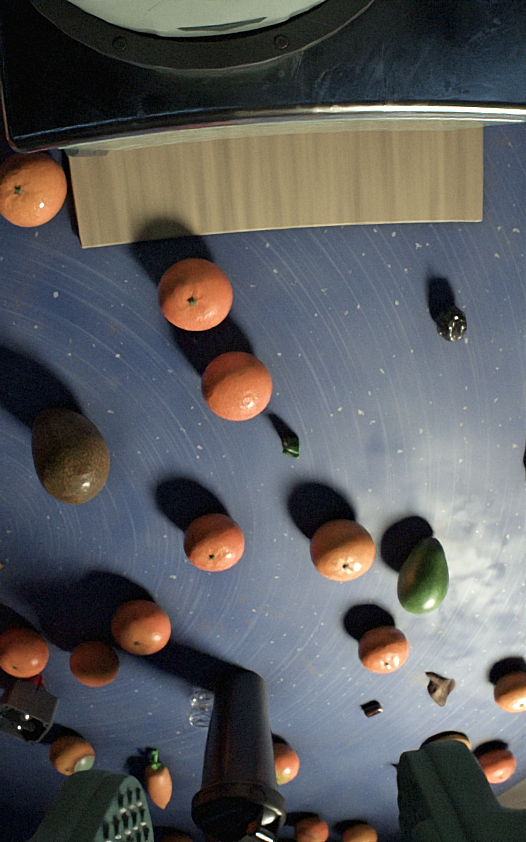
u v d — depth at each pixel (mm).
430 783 71
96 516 610
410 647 710
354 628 691
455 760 75
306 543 630
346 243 488
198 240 485
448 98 218
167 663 715
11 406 550
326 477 593
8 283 495
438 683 733
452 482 599
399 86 216
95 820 69
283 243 487
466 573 657
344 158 444
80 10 175
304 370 540
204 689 739
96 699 750
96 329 518
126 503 603
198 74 214
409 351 533
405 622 689
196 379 542
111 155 439
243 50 184
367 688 745
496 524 626
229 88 217
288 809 895
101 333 520
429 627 695
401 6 201
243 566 643
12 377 537
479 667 735
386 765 838
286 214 465
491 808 62
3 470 583
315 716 770
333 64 212
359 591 664
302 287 505
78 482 497
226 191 455
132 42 181
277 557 638
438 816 63
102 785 79
